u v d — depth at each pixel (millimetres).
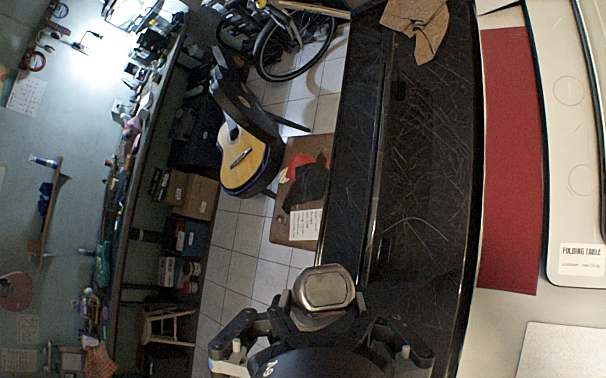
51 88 1891
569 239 417
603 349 348
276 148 1571
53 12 1787
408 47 775
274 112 2465
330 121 2093
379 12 1042
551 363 400
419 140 698
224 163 1718
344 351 128
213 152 2589
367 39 1052
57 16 1801
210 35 2711
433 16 716
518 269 489
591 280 375
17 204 1711
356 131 984
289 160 1537
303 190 1414
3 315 1541
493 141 576
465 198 602
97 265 1957
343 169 984
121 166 2237
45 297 1841
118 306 1881
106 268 1882
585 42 434
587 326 383
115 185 2169
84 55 2082
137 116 2063
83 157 2151
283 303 227
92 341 1852
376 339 204
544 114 490
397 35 806
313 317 228
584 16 422
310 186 1369
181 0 2238
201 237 2528
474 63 796
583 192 418
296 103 2338
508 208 529
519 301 474
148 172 2646
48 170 1915
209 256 2515
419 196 666
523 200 514
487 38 626
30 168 1796
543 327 430
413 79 744
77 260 2092
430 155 673
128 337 2404
